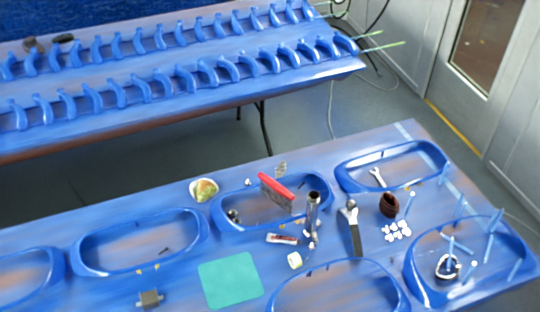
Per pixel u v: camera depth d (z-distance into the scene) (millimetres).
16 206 2807
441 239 1760
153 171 3005
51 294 1592
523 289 2492
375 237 1762
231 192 1854
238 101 2310
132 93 2295
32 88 2310
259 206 1850
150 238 1745
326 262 1688
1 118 2164
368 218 1819
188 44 2576
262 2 2882
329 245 1736
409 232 1773
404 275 1651
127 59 2477
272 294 1549
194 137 3213
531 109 2651
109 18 3329
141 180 2954
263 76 2397
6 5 3041
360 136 2118
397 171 1981
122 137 3204
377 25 3816
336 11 4210
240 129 3272
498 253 1723
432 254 1716
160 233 1760
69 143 2119
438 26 3172
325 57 2513
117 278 1635
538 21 2471
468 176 3013
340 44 2595
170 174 2990
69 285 1615
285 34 2653
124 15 3354
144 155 3096
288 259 1678
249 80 2374
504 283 1642
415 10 3345
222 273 1651
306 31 2676
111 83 2277
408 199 1883
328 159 2022
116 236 1749
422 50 3383
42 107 2157
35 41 2486
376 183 1936
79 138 2121
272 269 1667
